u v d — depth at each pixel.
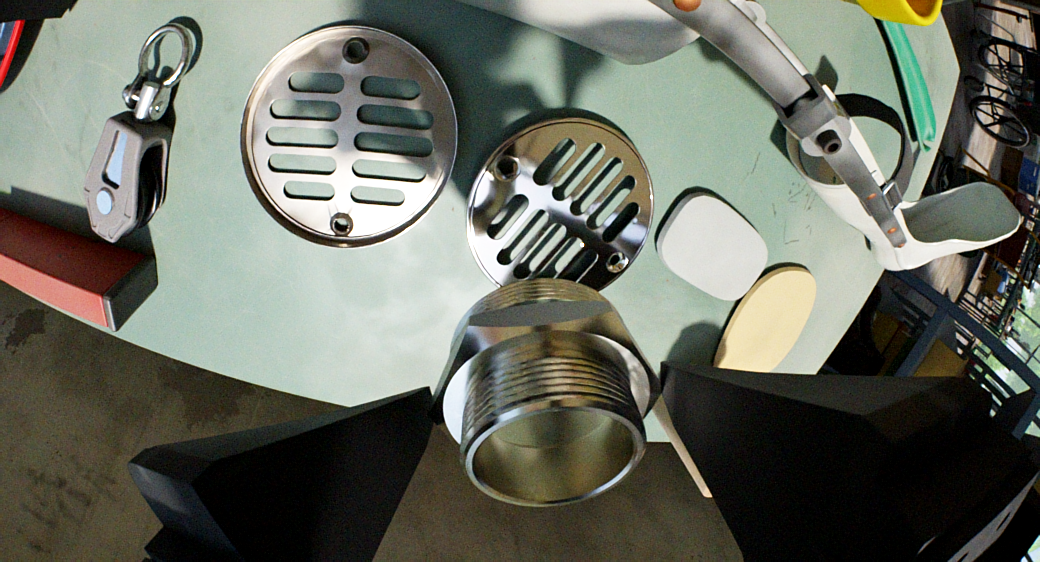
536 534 0.804
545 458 0.111
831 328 0.355
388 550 0.623
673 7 0.079
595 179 0.202
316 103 0.148
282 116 0.146
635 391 0.100
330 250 0.187
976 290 3.122
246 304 0.188
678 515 1.019
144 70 0.097
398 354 0.231
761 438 0.054
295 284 0.191
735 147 0.210
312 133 0.155
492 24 0.149
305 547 0.053
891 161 0.251
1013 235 0.979
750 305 0.274
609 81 0.175
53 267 0.097
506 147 0.172
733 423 0.063
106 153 0.096
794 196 0.242
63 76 0.077
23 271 0.081
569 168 0.184
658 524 0.961
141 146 0.105
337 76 0.144
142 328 0.172
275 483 0.051
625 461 0.093
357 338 0.218
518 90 0.169
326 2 0.124
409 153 0.173
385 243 0.193
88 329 0.558
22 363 0.330
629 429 0.082
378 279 0.202
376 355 0.228
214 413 0.662
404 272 0.204
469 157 0.181
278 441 0.054
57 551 0.175
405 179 0.179
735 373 0.071
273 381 0.219
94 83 0.092
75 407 0.405
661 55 0.106
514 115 0.175
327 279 0.195
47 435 0.304
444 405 0.098
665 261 0.232
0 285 0.348
